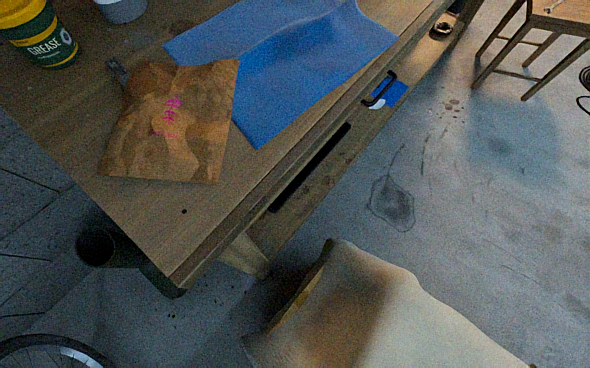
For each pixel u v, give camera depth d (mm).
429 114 1513
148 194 379
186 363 1032
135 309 1107
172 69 470
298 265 1180
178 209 370
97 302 1118
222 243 359
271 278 1157
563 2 1194
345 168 1151
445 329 576
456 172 1367
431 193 1319
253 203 375
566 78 1620
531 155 1408
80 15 529
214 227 360
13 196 733
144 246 350
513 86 1597
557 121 1495
